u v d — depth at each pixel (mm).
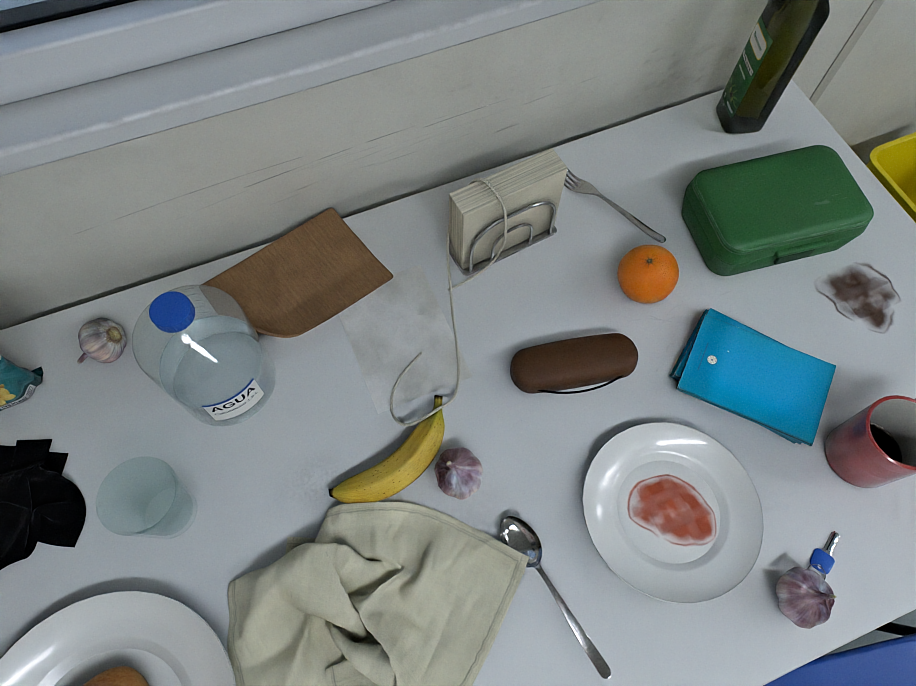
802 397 815
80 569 747
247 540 761
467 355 861
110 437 810
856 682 961
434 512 774
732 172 896
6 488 750
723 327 851
